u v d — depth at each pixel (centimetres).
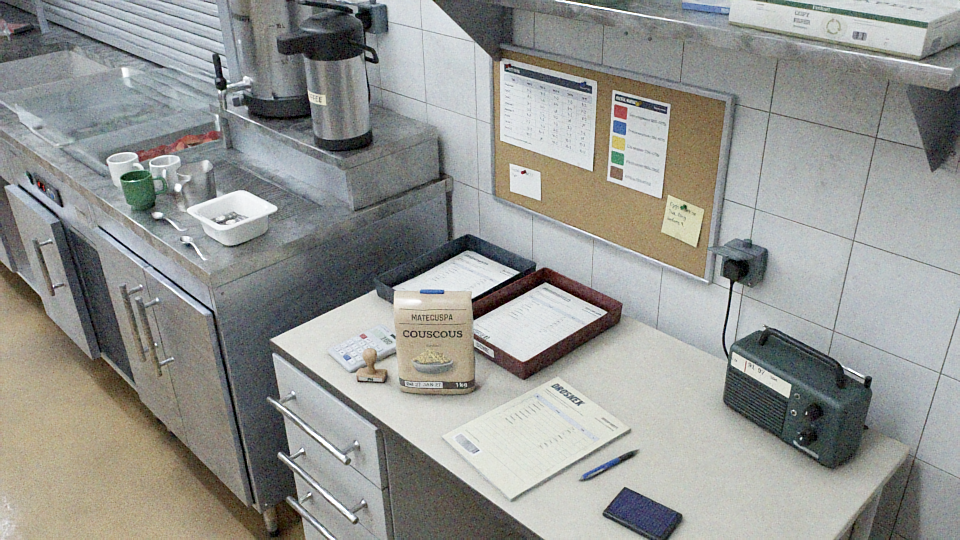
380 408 168.2
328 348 187.1
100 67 361.6
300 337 191.3
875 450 153.7
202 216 199.0
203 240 202.3
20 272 342.3
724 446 155.7
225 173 239.4
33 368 312.2
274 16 218.9
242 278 194.6
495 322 191.3
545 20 187.8
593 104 184.2
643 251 189.4
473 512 202.0
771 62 152.4
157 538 238.0
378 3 227.4
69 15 393.8
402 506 181.2
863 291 155.6
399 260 228.9
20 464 266.5
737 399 161.4
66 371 310.0
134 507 248.8
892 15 111.5
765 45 124.0
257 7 217.9
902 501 165.9
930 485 160.1
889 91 139.2
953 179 136.8
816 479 147.7
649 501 142.5
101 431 279.6
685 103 167.0
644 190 182.4
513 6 157.6
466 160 225.9
